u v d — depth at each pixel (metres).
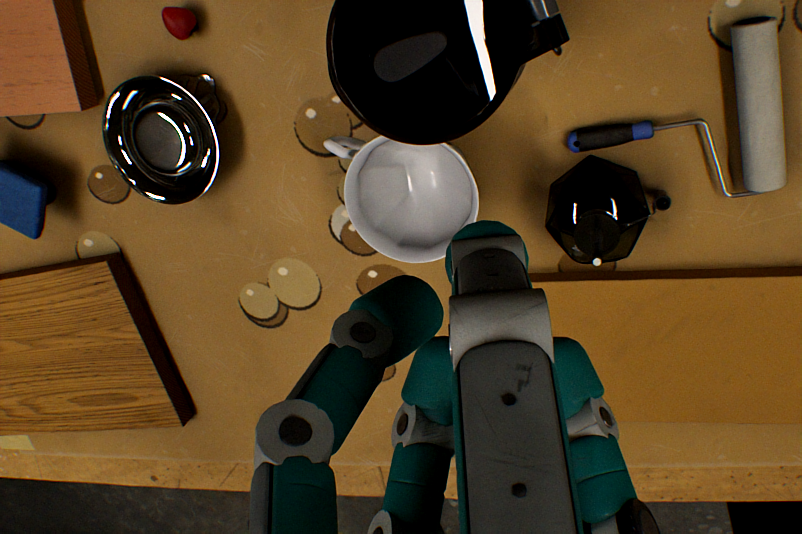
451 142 0.534
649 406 0.575
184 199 0.588
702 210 0.510
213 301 0.660
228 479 0.769
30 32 0.554
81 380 0.726
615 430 0.205
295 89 0.546
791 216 0.495
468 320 0.119
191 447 0.760
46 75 0.568
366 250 0.594
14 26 0.555
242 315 0.659
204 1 0.532
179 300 0.670
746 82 0.442
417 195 0.543
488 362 0.113
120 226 0.648
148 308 0.685
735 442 0.589
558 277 0.552
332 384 0.159
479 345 0.116
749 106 0.447
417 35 0.256
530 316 0.117
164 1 0.540
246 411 0.714
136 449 0.785
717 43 0.458
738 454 0.594
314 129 0.557
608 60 0.480
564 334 0.564
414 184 0.543
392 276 0.600
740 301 0.515
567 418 0.204
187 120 0.559
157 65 0.566
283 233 0.607
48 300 0.686
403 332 0.177
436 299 0.186
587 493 0.191
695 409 0.565
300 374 0.673
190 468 0.777
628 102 0.489
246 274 0.637
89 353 0.704
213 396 0.716
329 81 0.536
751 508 1.024
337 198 0.579
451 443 0.200
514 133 0.519
